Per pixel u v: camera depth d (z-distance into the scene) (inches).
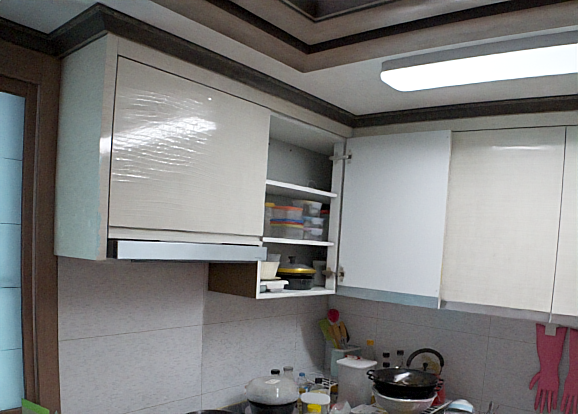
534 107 63.02
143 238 51.50
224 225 61.06
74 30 46.28
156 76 49.87
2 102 48.08
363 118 78.69
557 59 44.24
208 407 77.85
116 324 62.50
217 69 56.14
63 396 57.12
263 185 65.90
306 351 98.02
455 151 70.96
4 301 51.01
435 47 49.18
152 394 68.48
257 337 85.74
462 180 70.63
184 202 55.48
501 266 67.93
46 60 49.91
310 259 94.28
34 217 52.23
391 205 76.19
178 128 53.30
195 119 55.05
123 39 46.00
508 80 56.68
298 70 57.76
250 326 83.97
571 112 60.67
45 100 50.54
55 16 44.38
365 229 79.34
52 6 42.32
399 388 71.52
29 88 49.75
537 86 57.54
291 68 58.46
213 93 56.63
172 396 71.56
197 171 56.41
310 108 71.49
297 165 87.75
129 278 63.40
